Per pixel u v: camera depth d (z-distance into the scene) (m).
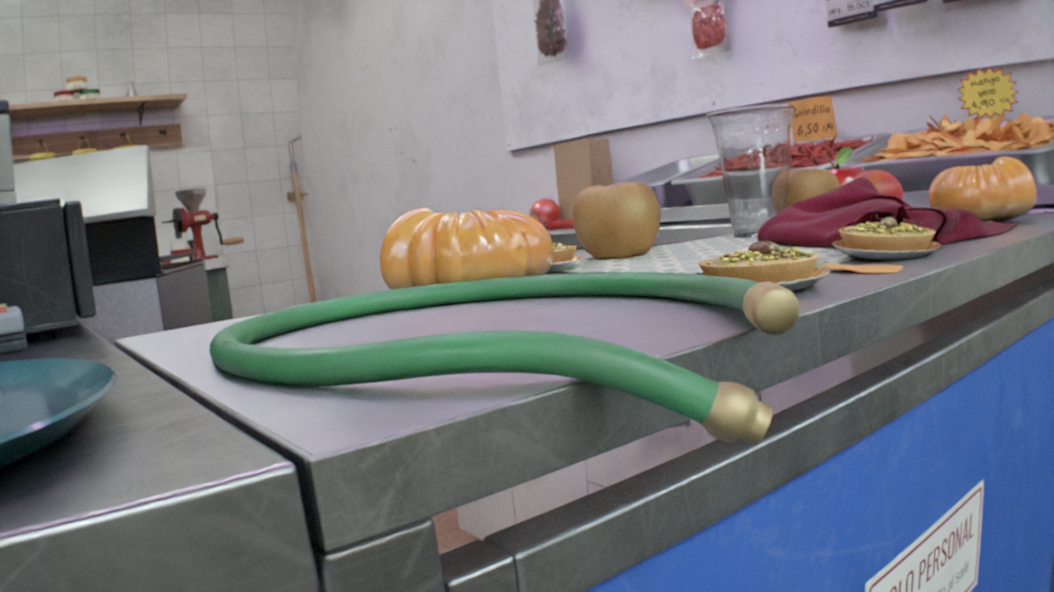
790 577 0.404
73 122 2.752
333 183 3.156
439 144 2.457
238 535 0.189
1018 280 0.873
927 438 0.508
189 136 3.052
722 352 0.306
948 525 0.542
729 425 0.246
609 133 1.846
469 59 2.256
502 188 2.223
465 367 0.263
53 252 0.549
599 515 0.305
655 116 1.695
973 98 1.108
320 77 3.121
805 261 0.406
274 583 0.195
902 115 1.262
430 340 0.267
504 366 0.260
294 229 3.362
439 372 0.266
